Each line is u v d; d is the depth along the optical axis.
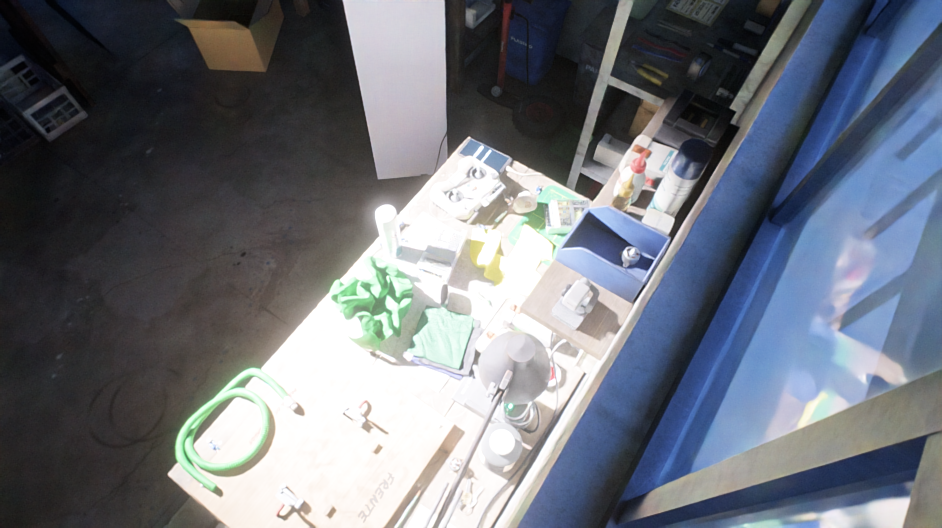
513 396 1.043
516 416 1.240
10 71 2.810
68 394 2.151
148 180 2.640
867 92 0.641
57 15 3.203
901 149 0.632
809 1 1.180
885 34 0.675
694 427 0.461
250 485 1.226
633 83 1.613
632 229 0.975
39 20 3.183
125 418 2.107
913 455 0.155
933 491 0.132
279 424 1.289
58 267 2.417
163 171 2.665
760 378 0.515
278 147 2.734
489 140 2.753
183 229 2.509
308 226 2.515
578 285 0.902
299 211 2.554
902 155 0.631
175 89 2.922
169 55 3.044
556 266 0.994
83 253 2.451
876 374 0.382
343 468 1.242
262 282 2.381
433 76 2.118
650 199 1.063
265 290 2.363
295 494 1.217
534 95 2.805
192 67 3.000
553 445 0.746
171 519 1.515
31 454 2.045
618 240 1.016
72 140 2.758
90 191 2.610
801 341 0.532
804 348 0.529
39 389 2.161
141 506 1.961
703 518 0.297
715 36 1.707
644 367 0.520
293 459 1.252
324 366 1.355
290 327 2.282
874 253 0.578
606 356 0.797
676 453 0.451
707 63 1.569
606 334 0.932
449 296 1.433
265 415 1.281
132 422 2.100
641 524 0.381
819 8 0.771
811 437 0.206
